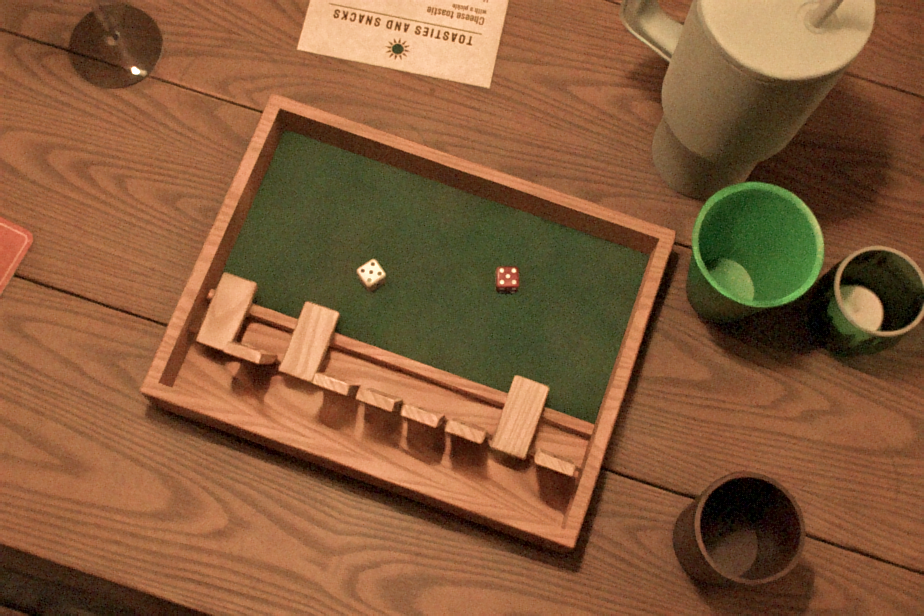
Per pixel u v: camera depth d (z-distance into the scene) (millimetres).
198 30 909
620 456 829
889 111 911
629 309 849
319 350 807
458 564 804
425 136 891
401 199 866
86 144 880
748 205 796
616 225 832
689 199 885
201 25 911
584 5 927
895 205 889
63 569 1520
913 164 899
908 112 911
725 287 859
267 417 820
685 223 879
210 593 793
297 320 826
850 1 686
